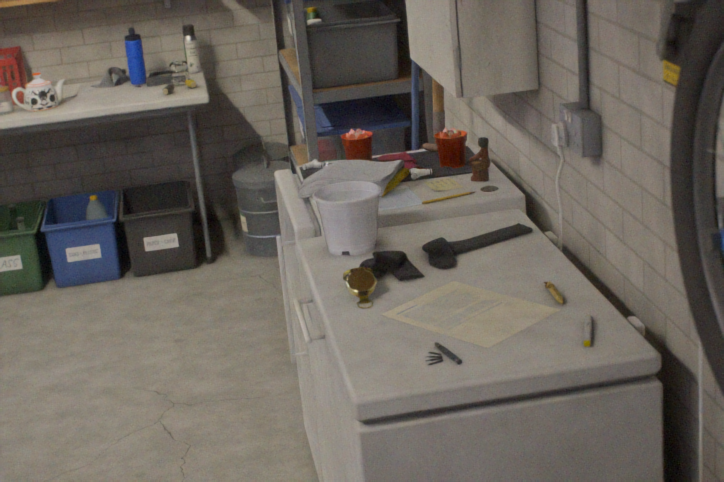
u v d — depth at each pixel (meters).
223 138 5.876
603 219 2.710
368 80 4.306
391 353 2.333
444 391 2.191
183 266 5.365
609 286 2.733
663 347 2.452
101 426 4.041
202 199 5.381
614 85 2.522
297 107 4.730
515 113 3.315
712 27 1.253
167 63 5.727
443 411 2.225
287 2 4.587
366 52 4.271
